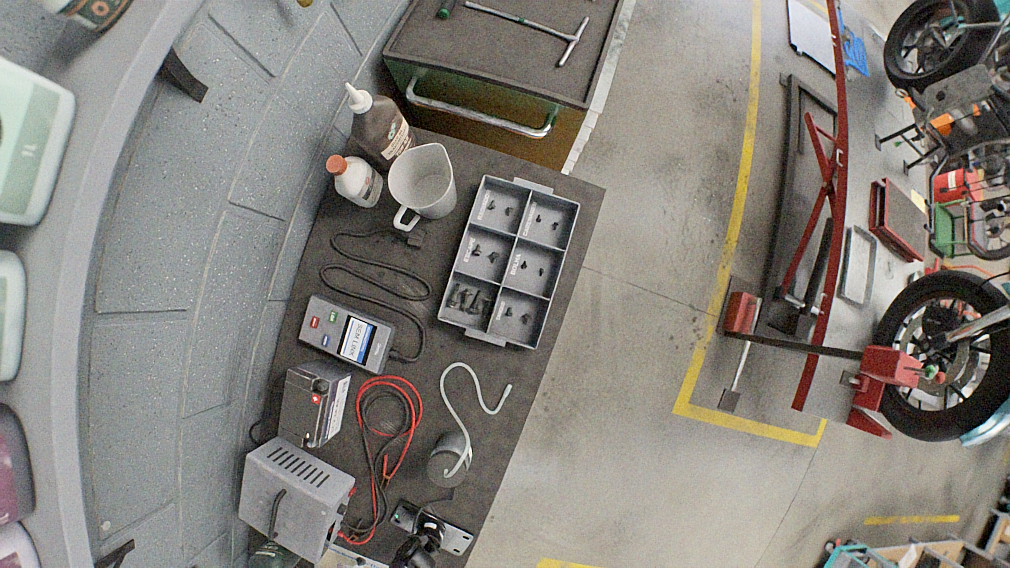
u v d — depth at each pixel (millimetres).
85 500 231
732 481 1584
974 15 490
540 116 760
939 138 794
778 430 1596
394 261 728
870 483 1571
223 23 307
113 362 295
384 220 732
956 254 1496
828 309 1051
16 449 100
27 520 107
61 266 117
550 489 1586
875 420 924
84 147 120
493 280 723
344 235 731
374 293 726
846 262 1025
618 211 1643
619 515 1579
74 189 119
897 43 933
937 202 1556
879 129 1070
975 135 653
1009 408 377
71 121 117
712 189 1650
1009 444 1555
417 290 726
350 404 715
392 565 553
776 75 1687
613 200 1645
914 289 847
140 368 347
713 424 1599
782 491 1578
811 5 1726
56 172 116
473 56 679
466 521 704
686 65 1681
